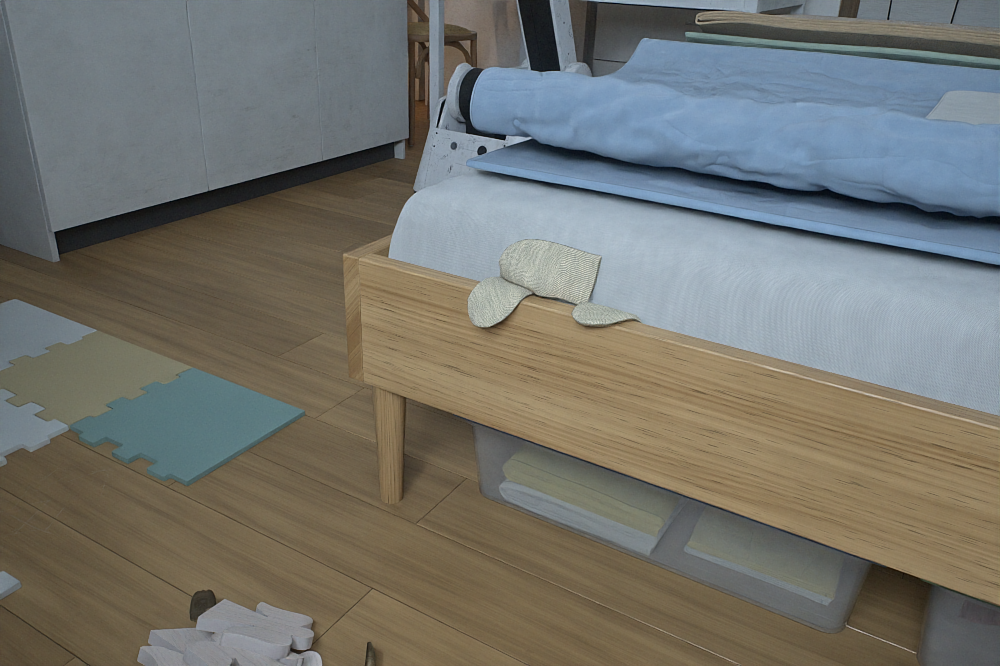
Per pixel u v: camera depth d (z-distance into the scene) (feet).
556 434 3.352
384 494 4.119
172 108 7.509
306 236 7.822
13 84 6.355
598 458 3.284
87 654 3.204
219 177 8.169
